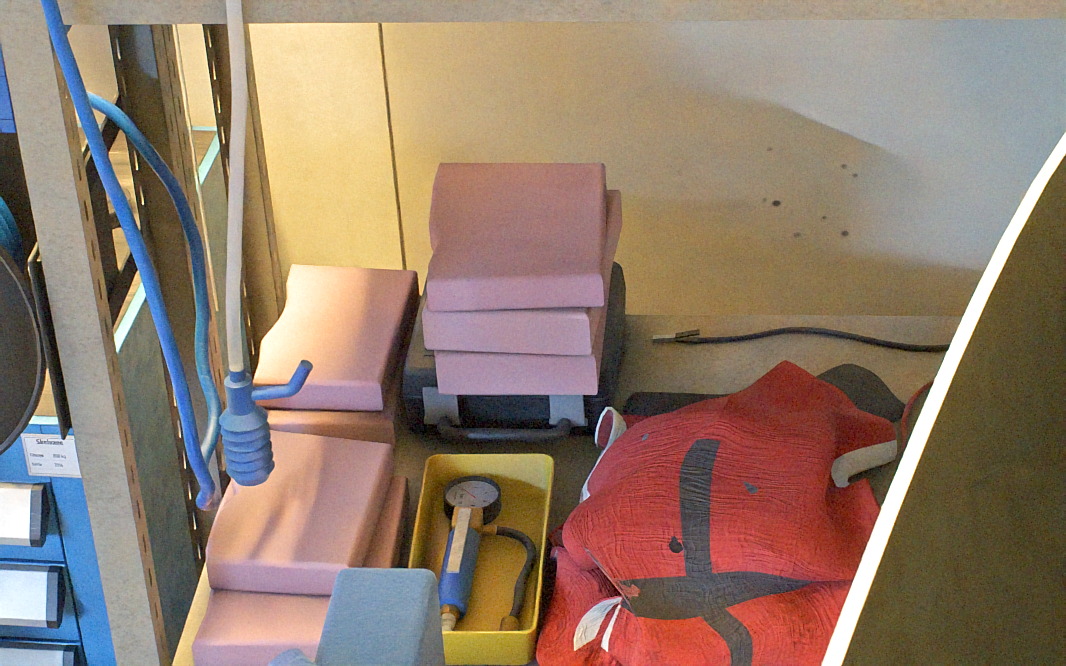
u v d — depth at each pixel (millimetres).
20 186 2402
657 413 2775
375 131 3118
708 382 2822
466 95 3080
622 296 2860
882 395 2778
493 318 2633
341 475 2598
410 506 2677
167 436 2896
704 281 3184
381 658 964
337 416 2746
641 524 2466
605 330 2770
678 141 3084
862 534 2484
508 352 2655
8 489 2665
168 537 2913
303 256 3223
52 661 2775
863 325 2893
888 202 3099
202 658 2475
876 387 2790
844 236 3130
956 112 3026
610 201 2787
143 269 2171
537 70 3053
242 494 2583
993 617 788
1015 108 3016
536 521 2640
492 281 2610
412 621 980
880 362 2834
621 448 2591
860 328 2888
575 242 2653
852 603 693
